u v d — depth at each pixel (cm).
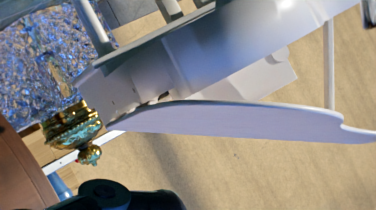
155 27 323.4
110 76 33.4
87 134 53.2
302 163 351.4
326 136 36.7
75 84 39.3
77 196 18.8
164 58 28.1
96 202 18.6
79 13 37.9
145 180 300.2
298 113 28.8
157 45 28.1
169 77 28.3
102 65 34.3
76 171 283.9
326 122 31.2
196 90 27.9
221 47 27.6
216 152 324.2
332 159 363.6
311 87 368.4
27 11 48.7
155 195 19.4
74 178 280.0
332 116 29.3
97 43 37.8
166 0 39.0
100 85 35.6
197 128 35.0
